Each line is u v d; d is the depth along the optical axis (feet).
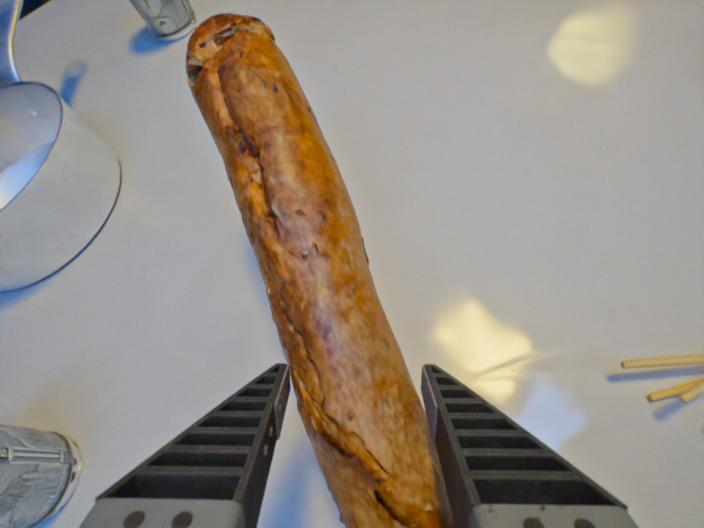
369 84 1.245
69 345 1.058
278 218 0.526
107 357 1.013
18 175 1.432
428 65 1.222
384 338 0.514
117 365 0.996
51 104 1.298
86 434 0.930
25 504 0.764
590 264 0.838
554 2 1.218
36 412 0.989
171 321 1.017
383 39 1.327
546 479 0.340
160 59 1.593
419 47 1.268
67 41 1.850
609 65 1.062
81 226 1.161
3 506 0.723
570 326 0.793
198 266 1.077
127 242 1.179
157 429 0.896
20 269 1.112
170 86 1.492
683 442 0.670
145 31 1.723
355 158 1.121
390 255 0.957
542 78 1.095
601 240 0.856
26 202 1.013
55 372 1.029
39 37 1.937
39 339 1.091
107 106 1.529
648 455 0.673
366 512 0.454
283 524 0.753
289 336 0.524
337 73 1.304
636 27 1.099
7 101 1.308
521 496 0.347
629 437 0.690
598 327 0.780
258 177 0.557
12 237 1.033
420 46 1.269
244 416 0.427
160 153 1.329
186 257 1.101
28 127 1.399
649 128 0.950
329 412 0.476
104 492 0.330
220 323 0.981
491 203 0.957
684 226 0.829
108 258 1.168
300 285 0.513
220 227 1.122
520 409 0.748
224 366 0.927
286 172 0.533
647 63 1.036
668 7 1.105
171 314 1.027
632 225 0.855
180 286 1.061
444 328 0.849
